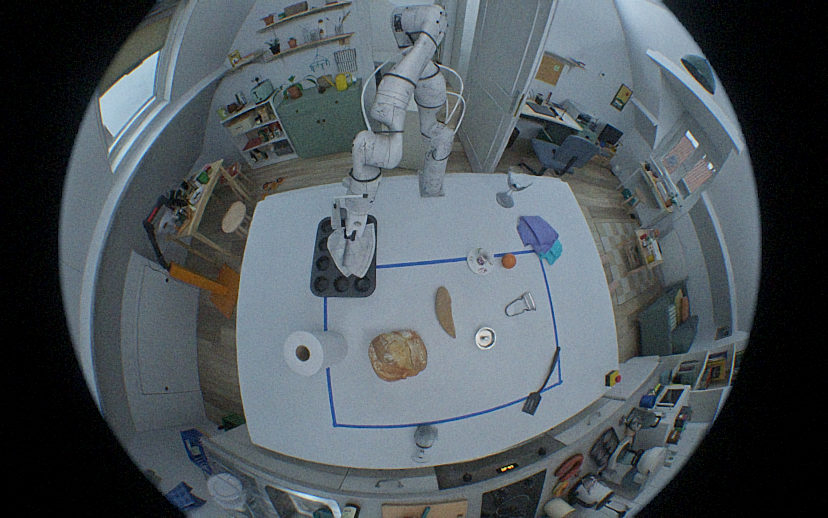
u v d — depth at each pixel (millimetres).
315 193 905
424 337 660
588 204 1943
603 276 740
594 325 643
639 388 391
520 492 269
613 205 1984
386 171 2007
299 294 710
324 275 714
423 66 279
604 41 611
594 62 953
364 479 428
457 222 844
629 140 1771
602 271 751
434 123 604
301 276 740
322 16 823
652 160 1357
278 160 2107
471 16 1542
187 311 1169
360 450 466
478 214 863
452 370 611
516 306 701
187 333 1087
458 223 842
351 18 915
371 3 1999
